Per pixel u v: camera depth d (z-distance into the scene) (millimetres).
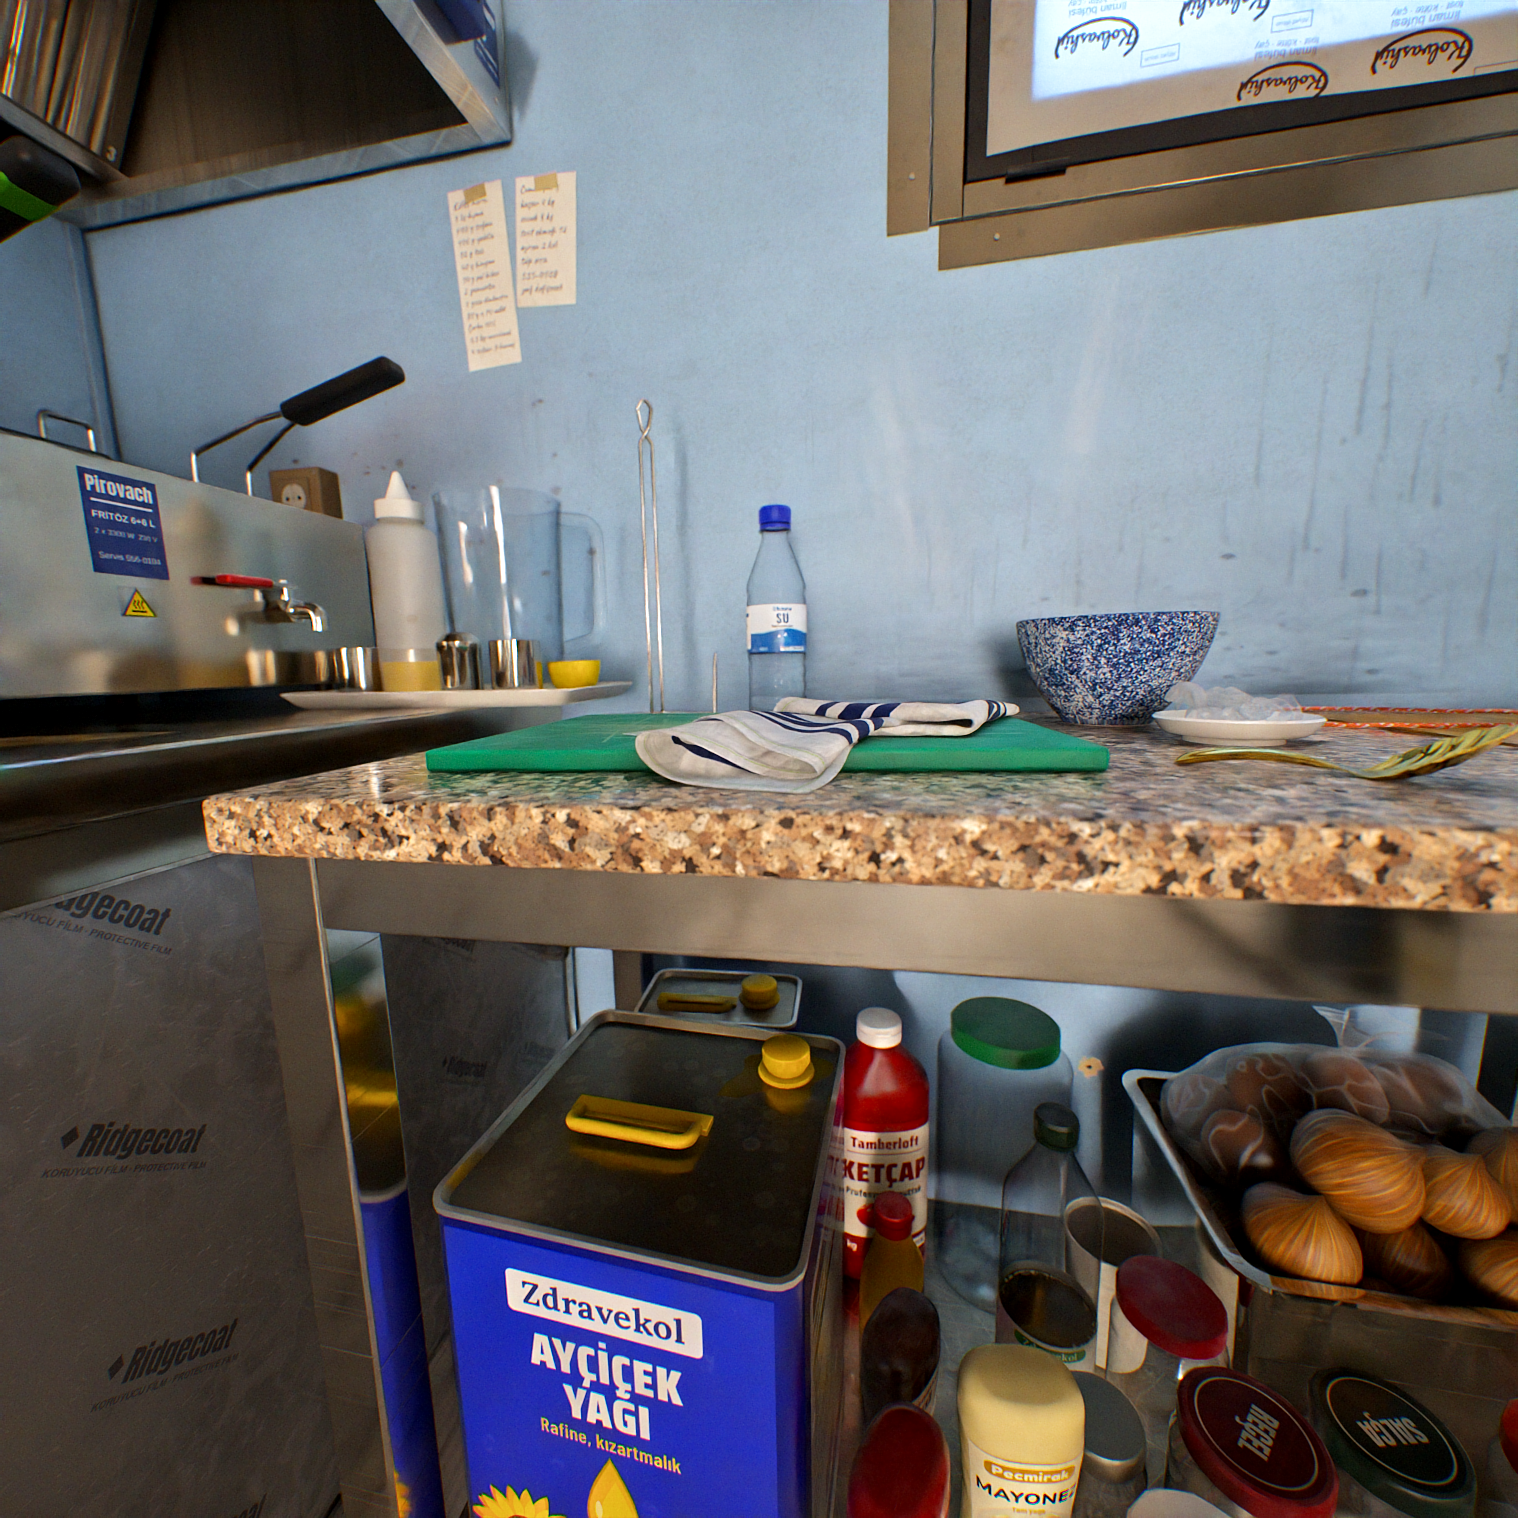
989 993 841
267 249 889
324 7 809
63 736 449
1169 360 696
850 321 754
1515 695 679
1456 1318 452
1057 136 679
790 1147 447
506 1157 445
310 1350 517
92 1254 372
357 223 857
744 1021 679
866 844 260
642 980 803
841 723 367
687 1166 433
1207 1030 793
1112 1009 812
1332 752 381
